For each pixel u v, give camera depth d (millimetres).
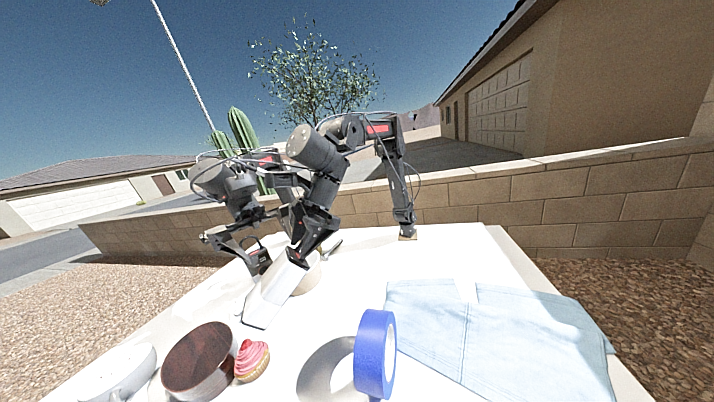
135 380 364
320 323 438
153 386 380
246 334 452
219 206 2033
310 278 537
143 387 383
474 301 410
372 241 736
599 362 276
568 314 345
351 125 331
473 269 496
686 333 783
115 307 1831
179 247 2627
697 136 998
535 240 1284
